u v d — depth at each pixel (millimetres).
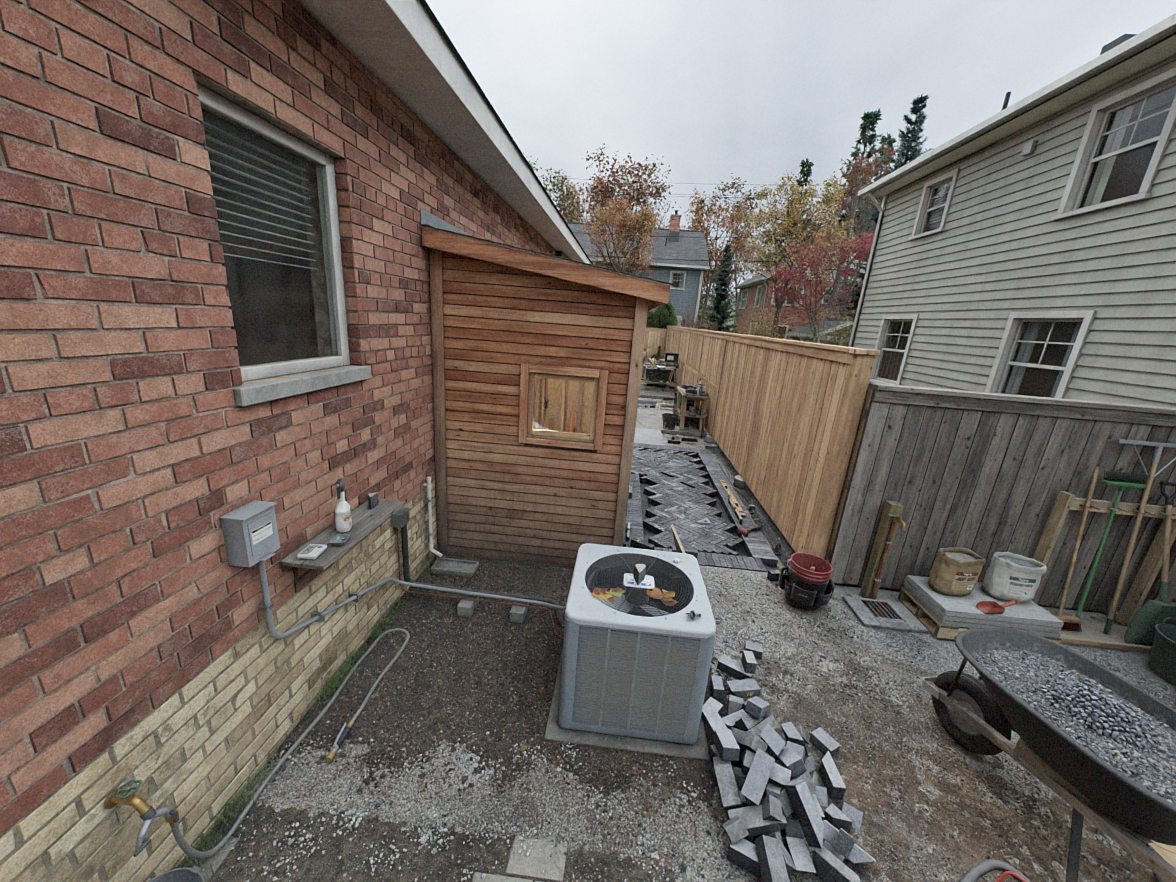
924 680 2606
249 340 2842
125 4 1252
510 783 2053
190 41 1432
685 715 2249
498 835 1855
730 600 3581
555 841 1848
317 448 2228
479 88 2812
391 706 2398
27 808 1195
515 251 3057
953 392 3314
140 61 1295
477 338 3374
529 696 2529
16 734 1157
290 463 2046
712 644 2120
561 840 1852
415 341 3143
